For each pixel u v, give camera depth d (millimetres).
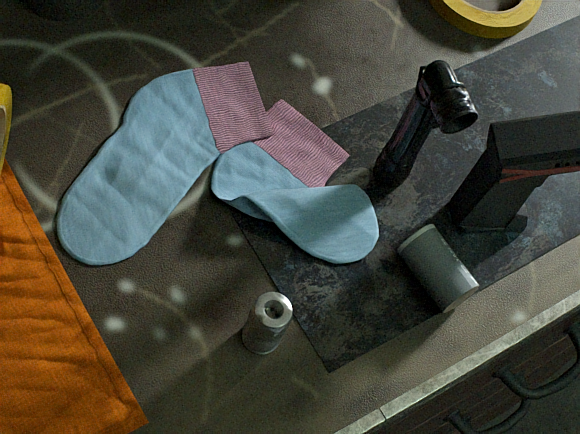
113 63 878
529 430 1781
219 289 809
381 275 835
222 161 853
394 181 858
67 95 858
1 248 792
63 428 743
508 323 838
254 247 827
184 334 789
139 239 813
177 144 853
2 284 780
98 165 833
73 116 851
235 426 766
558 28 975
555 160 762
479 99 923
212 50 899
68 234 805
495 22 943
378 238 849
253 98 883
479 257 857
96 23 892
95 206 818
